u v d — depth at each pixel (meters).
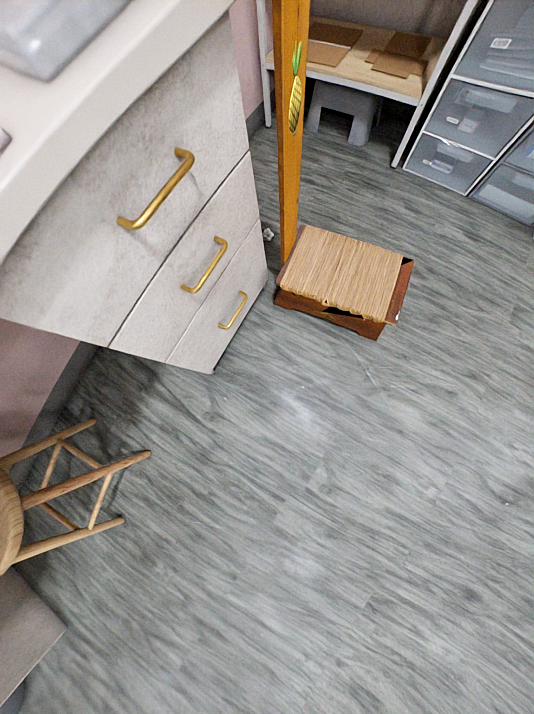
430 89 0.648
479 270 0.834
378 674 0.611
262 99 0.998
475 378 0.763
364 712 0.595
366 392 0.797
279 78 0.245
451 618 0.620
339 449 0.770
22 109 0.141
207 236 0.393
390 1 0.719
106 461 0.844
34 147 0.130
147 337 0.387
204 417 0.839
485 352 0.775
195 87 0.220
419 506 0.705
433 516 0.693
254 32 0.747
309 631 0.660
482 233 0.862
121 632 0.711
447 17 0.693
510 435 0.711
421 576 0.658
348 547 0.705
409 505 0.710
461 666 0.593
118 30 0.148
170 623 0.704
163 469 0.817
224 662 0.662
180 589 0.727
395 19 0.744
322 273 0.669
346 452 0.766
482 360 0.771
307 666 0.636
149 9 0.149
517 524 0.653
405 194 0.932
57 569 0.778
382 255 0.661
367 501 0.728
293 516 0.743
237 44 0.720
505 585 0.621
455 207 0.897
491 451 0.710
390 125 1.020
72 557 0.782
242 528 0.751
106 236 0.233
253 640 0.670
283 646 0.657
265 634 0.671
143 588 0.738
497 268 0.828
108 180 0.202
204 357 0.662
